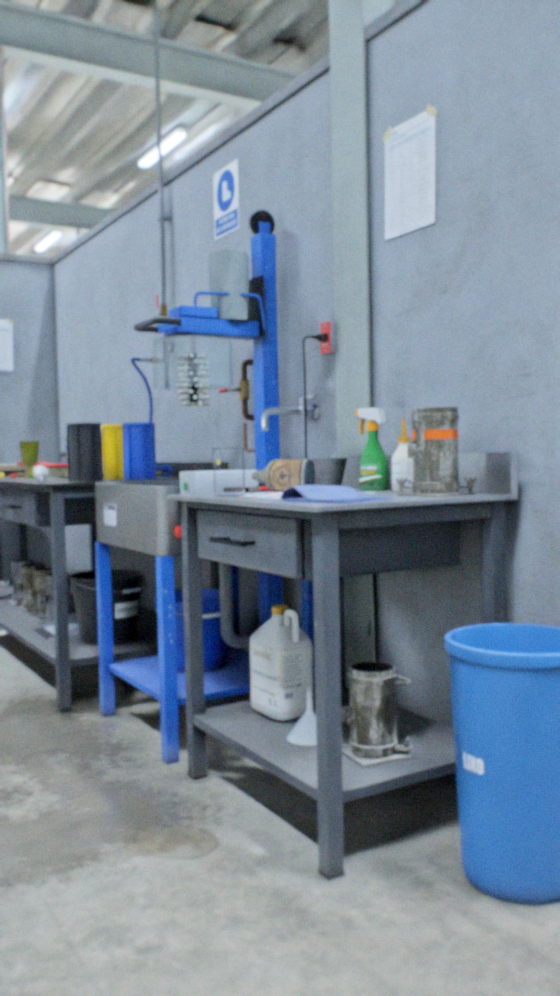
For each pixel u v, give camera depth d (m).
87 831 2.033
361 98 2.467
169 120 9.228
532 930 1.578
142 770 2.425
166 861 1.877
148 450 3.173
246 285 2.806
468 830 1.729
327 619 1.749
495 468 2.018
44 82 8.231
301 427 2.863
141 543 2.556
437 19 2.209
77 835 2.012
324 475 2.413
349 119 2.521
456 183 2.177
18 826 2.068
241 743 2.099
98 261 4.510
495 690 1.640
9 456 5.103
